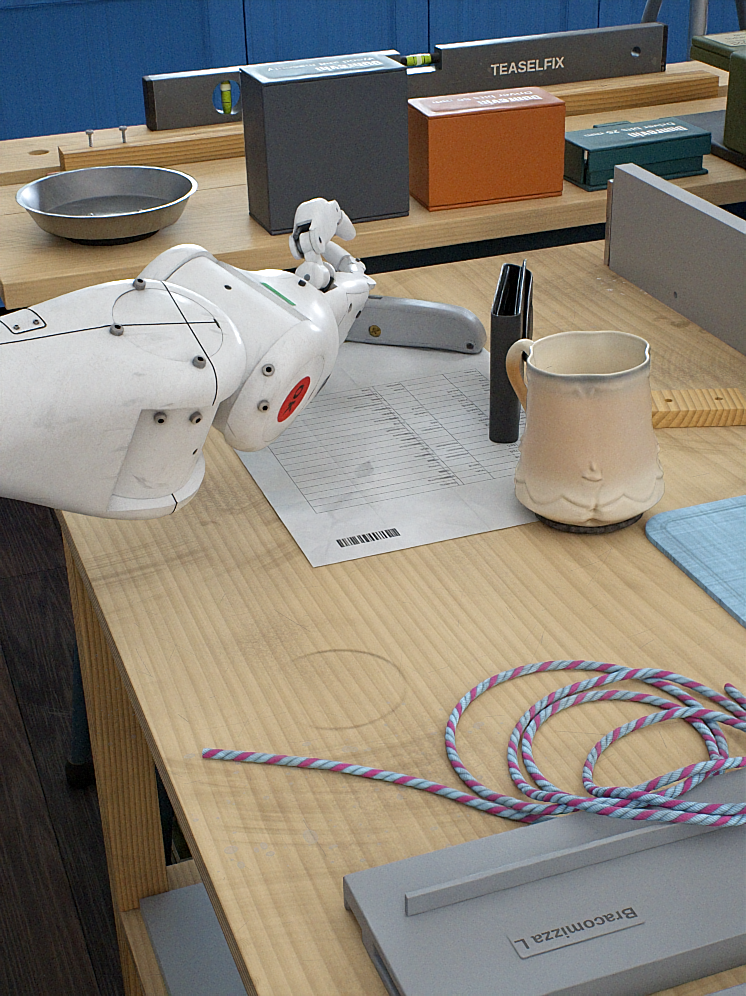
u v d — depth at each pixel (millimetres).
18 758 1972
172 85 1572
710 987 558
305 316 825
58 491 725
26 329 702
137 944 1311
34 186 1305
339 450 956
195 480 786
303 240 904
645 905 573
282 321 790
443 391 1031
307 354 784
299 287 867
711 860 594
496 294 952
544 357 861
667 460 933
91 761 1917
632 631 767
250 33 3126
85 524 882
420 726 702
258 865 622
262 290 830
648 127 1396
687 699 708
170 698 727
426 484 912
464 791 660
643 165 1370
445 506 887
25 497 725
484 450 950
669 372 1051
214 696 727
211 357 725
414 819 644
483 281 1221
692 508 871
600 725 699
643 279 1189
